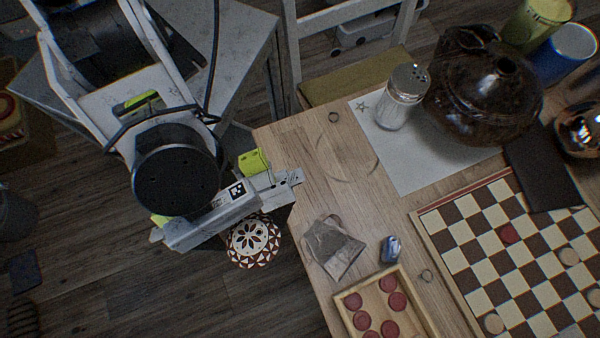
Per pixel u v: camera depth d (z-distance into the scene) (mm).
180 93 246
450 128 493
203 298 1183
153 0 637
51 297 1182
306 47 1550
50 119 1406
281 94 844
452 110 480
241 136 1120
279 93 826
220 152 330
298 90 953
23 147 1229
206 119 552
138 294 1187
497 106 458
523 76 457
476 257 508
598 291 487
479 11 1626
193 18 623
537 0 486
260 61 628
